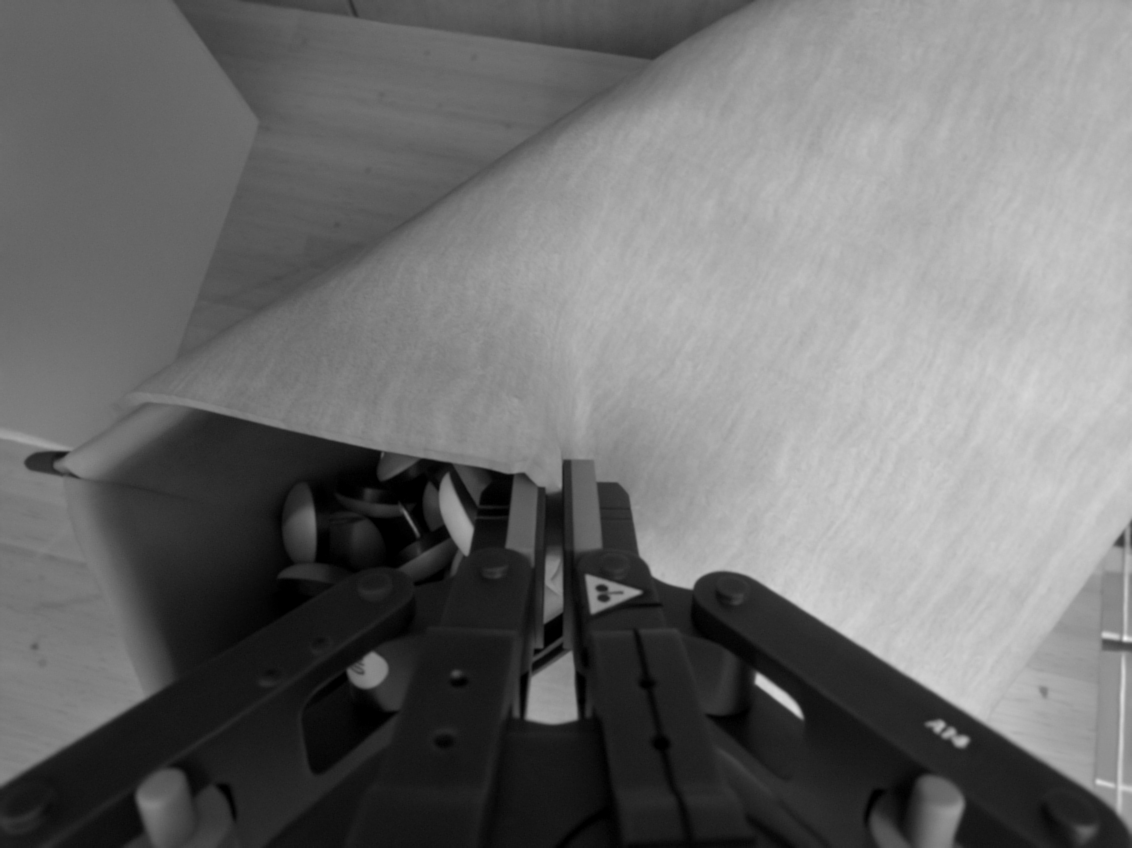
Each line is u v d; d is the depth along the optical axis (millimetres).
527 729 92
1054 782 83
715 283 183
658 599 112
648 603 111
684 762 79
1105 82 186
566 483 147
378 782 76
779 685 101
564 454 170
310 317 180
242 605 221
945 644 183
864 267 180
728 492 170
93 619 311
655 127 191
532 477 145
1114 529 184
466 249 178
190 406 176
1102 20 191
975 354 176
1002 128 185
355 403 157
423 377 157
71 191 262
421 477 304
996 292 178
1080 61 188
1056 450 179
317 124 365
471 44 372
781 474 171
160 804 80
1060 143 183
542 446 149
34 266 253
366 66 372
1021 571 183
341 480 269
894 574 177
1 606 314
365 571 118
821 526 172
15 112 235
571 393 176
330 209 353
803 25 200
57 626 311
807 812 103
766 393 175
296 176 359
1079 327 178
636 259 183
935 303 178
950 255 179
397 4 395
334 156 360
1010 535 181
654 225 185
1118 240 179
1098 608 288
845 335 177
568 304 178
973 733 89
